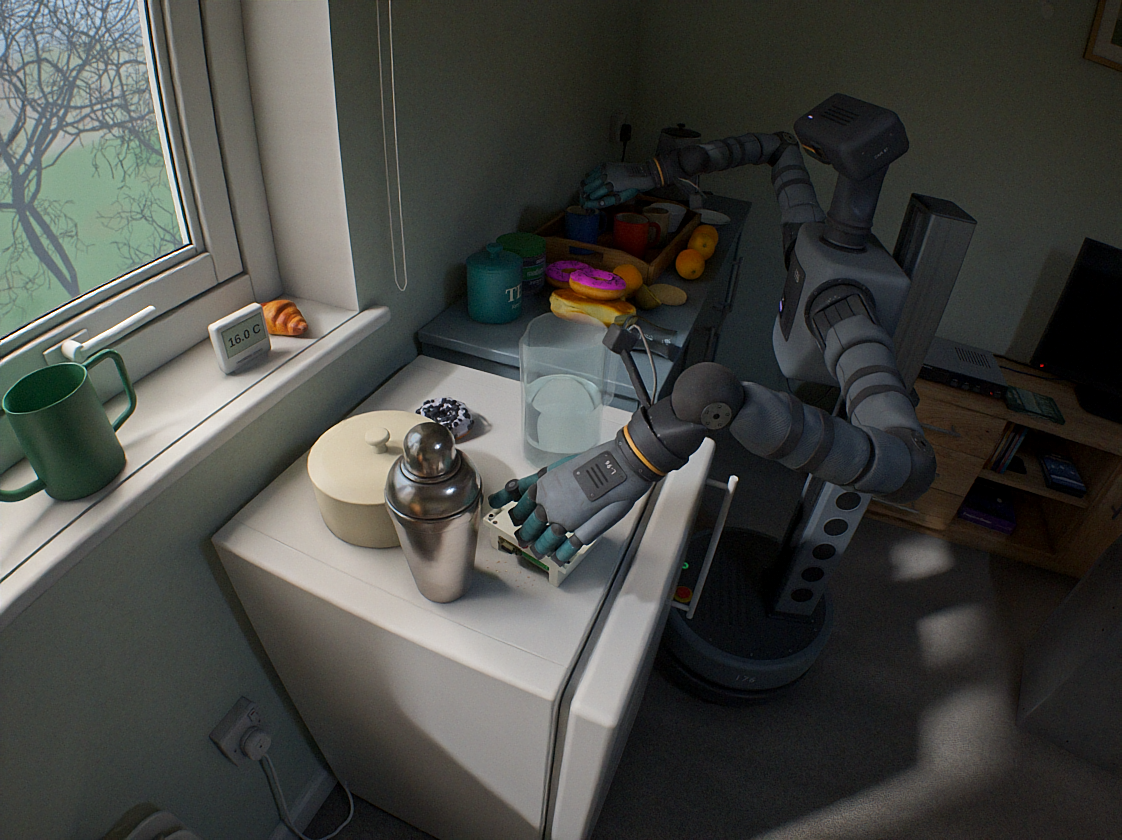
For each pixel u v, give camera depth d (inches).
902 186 66.75
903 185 66.64
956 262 32.67
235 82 28.60
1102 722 44.81
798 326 36.29
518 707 22.77
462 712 25.23
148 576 25.18
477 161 43.53
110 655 23.64
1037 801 44.65
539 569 26.28
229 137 29.57
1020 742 49.90
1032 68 53.15
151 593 25.52
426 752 30.46
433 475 20.63
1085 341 59.47
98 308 25.71
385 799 41.25
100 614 22.82
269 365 30.50
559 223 57.66
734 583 56.39
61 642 20.98
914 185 66.07
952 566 69.60
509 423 34.68
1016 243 64.10
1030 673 54.38
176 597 27.13
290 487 29.39
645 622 24.44
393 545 26.61
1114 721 43.90
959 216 31.30
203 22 25.67
